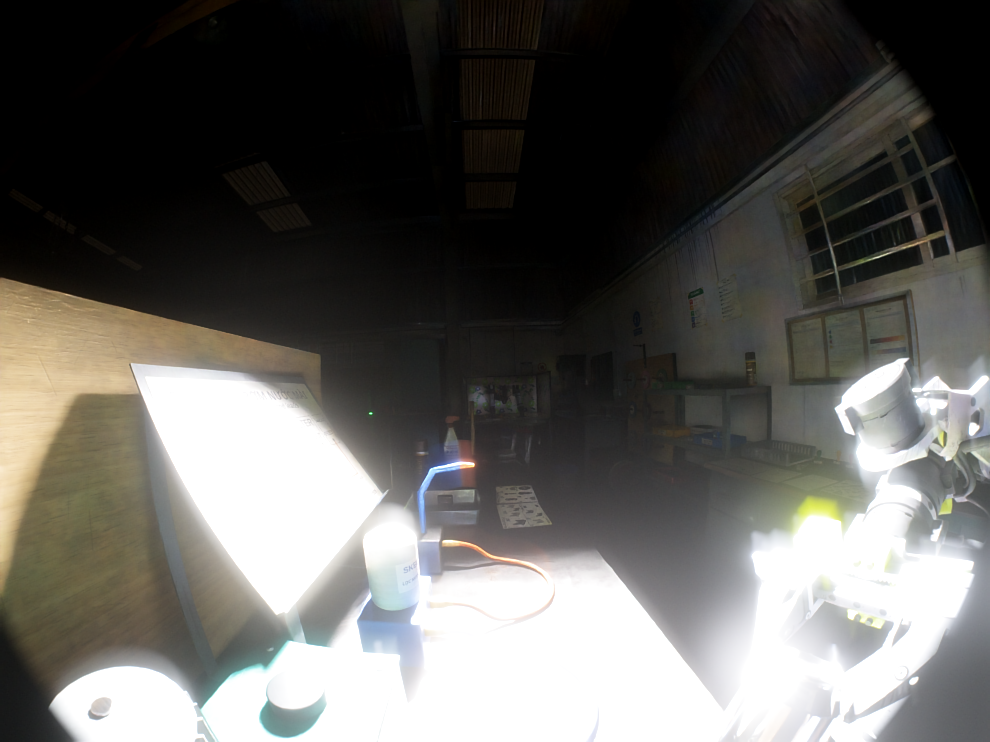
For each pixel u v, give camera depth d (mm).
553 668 355
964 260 344
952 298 419
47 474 154
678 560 1823
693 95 1809
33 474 138
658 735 210
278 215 5616
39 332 152
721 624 1122
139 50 918
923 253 528
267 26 2051
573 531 821
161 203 4279
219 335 454
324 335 6286
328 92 3208
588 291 5112
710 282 2039
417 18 1466
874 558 94
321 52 2610
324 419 677
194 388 352
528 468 1656
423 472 1352
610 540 2301
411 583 411
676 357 2594
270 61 2517
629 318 3466
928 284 518
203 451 309
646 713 246
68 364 189
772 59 972
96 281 5355
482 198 5838
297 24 2157
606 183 3882
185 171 3793
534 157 4757
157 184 3821
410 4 1338
